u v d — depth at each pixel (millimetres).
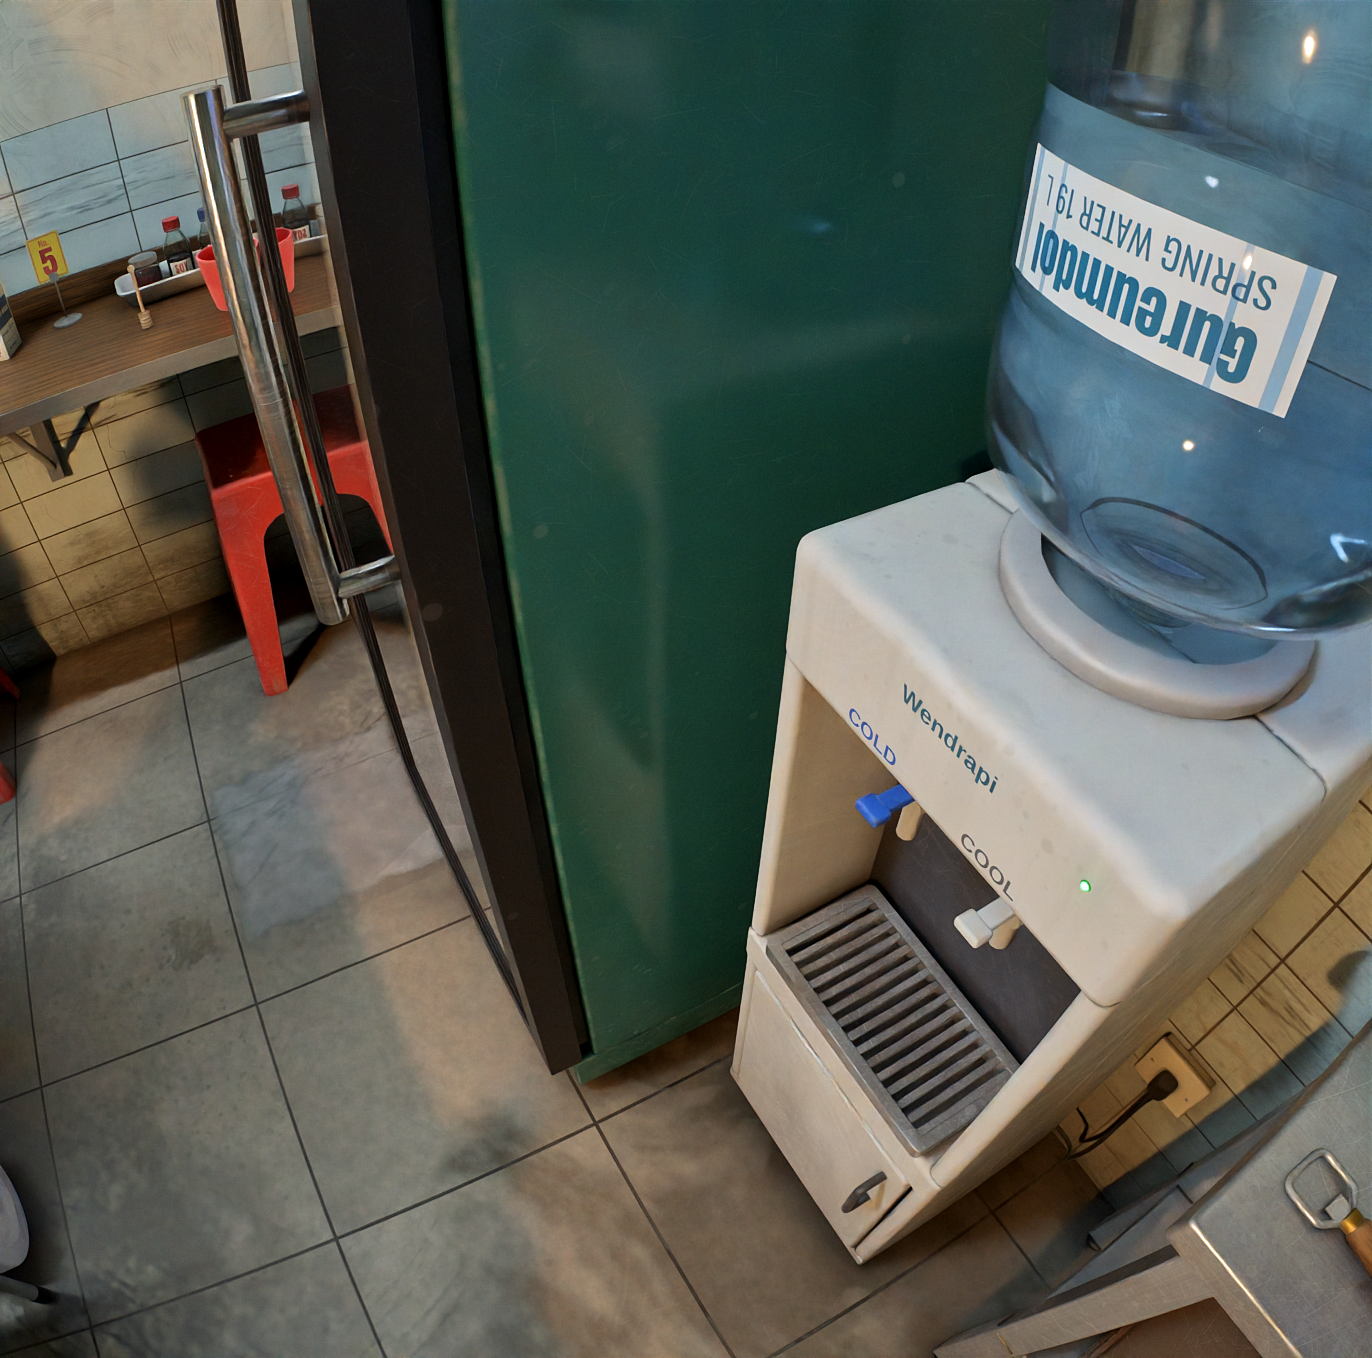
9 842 1485
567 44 393
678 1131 1206
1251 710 457
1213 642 503
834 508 717
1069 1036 484
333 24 334
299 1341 960
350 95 360
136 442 1665
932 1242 1087
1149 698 457
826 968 867
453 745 669
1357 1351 350
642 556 646
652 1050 1293
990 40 499
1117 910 412
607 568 637
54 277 1305
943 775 511
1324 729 454
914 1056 782
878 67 479
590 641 674
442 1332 990
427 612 580
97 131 1258
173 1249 1024
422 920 1435
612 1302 1032
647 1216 1118
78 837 1507
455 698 640
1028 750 447
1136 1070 985
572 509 588
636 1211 1122
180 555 1876
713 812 916
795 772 716
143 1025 1263
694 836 927
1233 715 457
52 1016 1253
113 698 1757
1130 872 399
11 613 1716
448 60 376
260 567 1611
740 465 638
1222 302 295
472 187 421
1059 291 359
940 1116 741
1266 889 541
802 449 658
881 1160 806
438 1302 1018
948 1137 743
